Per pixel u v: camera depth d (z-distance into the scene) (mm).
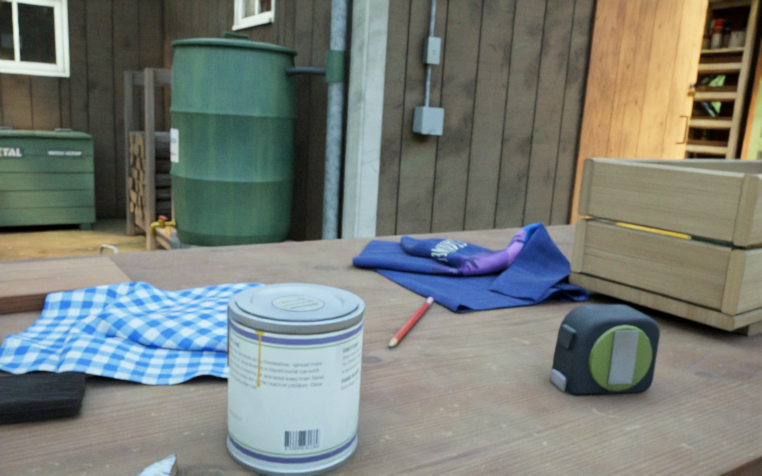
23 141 4465
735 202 654
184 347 559
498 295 801
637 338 516
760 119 4300
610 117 3438
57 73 4909
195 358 547
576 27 3198
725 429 478
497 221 3173
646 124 3613
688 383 562
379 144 2694
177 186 2785
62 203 4677
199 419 447
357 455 412
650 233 735
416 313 694
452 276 884
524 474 401
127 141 4555
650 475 408
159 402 468
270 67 2676
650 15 3447
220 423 443
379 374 542
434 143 2869
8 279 691
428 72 2751
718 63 4691
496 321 705
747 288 665
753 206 640
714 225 673
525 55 3055
